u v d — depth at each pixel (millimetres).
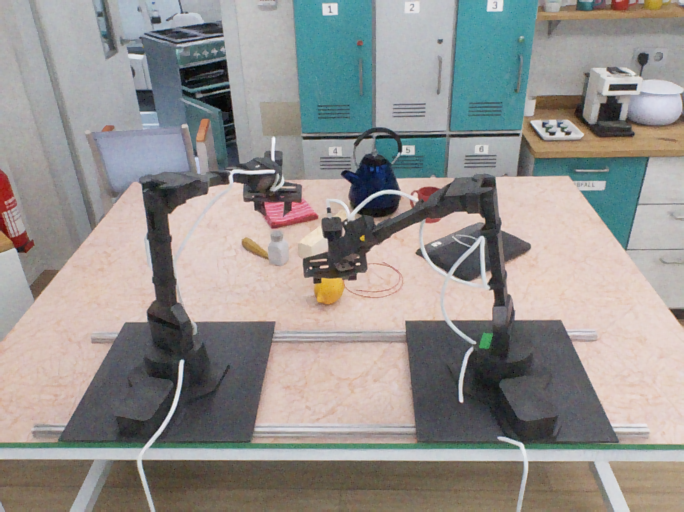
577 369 1292
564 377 1272
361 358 1383
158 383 1212
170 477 2143
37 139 3024
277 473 2145
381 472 2137
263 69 2810
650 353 1370
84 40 3340
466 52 2239
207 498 2062
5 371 1377
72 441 1160
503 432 1145
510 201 2079
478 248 1755
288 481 2114
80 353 1426
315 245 1761
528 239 1844
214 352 1361
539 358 1327
